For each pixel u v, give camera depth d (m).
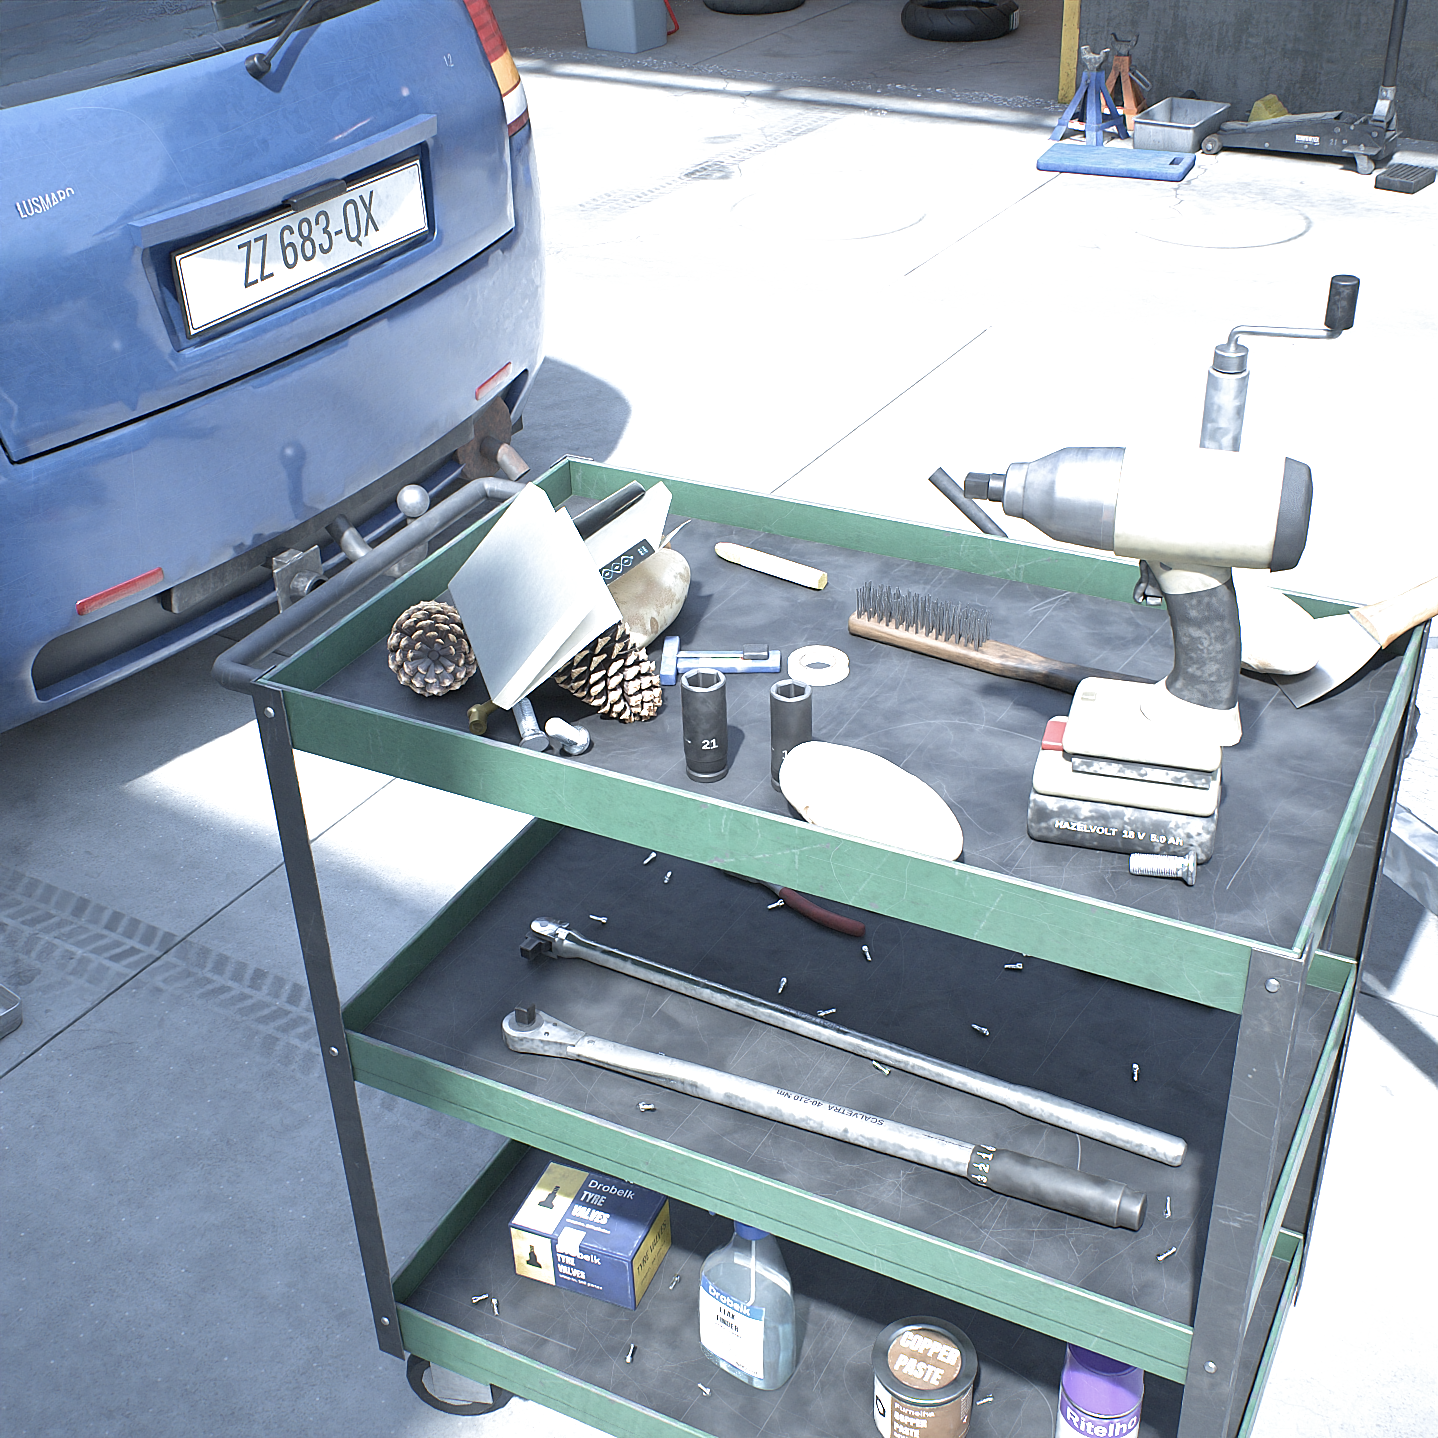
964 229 5.151
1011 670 1.405
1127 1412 1.455
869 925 1.702
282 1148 2.175
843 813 1.194
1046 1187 1.383
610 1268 1.733
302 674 1.418
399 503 2.832
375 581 3.422
